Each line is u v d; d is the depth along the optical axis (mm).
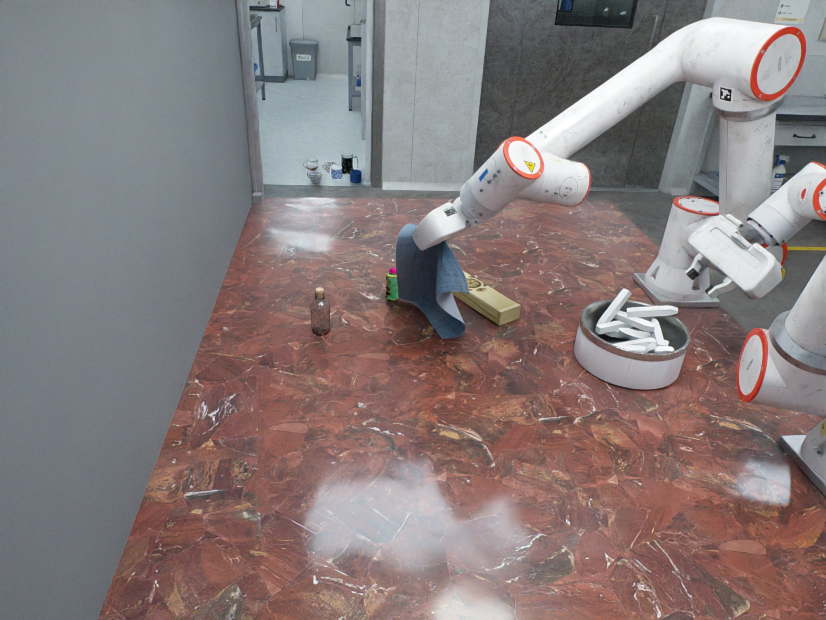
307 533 832
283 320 1308
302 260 1565
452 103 4182
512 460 973
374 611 738
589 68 4234
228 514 854
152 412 917
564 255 1668
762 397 899
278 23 7348
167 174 1002
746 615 757
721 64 1042
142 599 738
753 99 1043
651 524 874
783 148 4530
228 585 759
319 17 7889
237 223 1638
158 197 953
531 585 779
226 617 723
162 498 873
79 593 665
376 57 3992
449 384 1139
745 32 1013
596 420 1068
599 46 4165
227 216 1502
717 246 1156
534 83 4257
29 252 565
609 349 1134
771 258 1051
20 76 552
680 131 4401
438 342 1261
